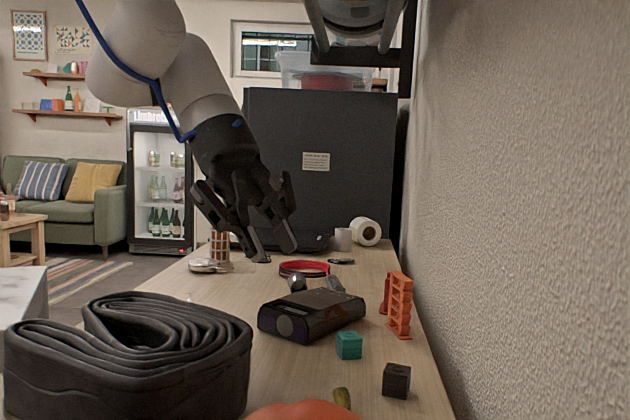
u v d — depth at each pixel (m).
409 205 0.991
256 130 1.124
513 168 0.353
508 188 0.362
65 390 0.312
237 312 0.573
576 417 0.238
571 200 0.257
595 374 0.222
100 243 4.056
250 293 0.646
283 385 0.406
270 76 4.706
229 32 4.598
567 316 0.254
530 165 0.319
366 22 0.799
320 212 1.141
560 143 0.275
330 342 0.498
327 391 0.400
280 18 4.554
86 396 0.301
